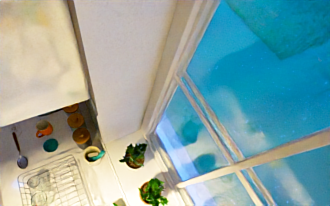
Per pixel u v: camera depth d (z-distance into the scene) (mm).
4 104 521
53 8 361
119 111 708
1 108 529
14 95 509
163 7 378
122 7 338
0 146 1092
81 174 1080
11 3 323
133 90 617
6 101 515
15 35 373
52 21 381
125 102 666
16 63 428
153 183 719
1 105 519
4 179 1019
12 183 1016
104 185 1069
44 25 381
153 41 453
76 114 1089
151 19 391
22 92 512
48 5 352
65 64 494
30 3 336
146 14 375
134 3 342
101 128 772
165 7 381
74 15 339
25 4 334
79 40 402
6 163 1056
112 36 385
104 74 479
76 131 1044
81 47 413
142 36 422
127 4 337
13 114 574
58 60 472
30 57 430
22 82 482
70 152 1127
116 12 341
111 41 395
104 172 1100
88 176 1080
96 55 411
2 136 1118
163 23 416
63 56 469
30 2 335
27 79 481
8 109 545
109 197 1045
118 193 1060
